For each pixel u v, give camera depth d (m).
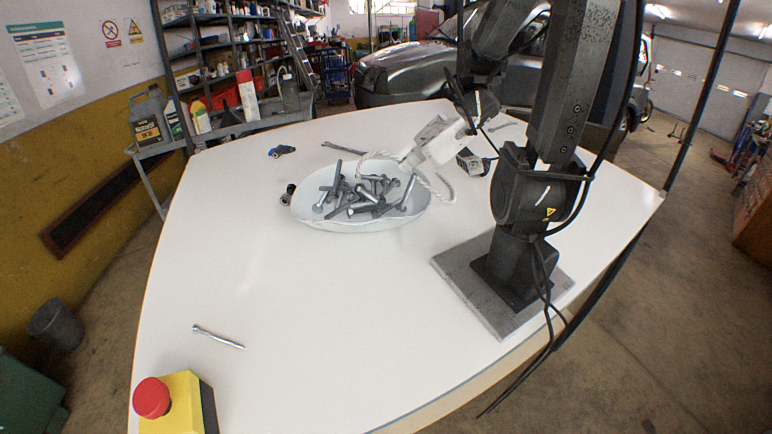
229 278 0.379
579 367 0.945
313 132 0.876
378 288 0.362
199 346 0.283
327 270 0.391
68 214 1.168
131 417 0.190
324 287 0.366
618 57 1.346
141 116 0.860
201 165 0.746
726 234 1.453
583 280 0.340
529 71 2.141
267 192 0.577
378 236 0.446
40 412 0.520
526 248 0.288
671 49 5.206
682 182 2.269
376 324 0.317
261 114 1.205
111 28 1.302
